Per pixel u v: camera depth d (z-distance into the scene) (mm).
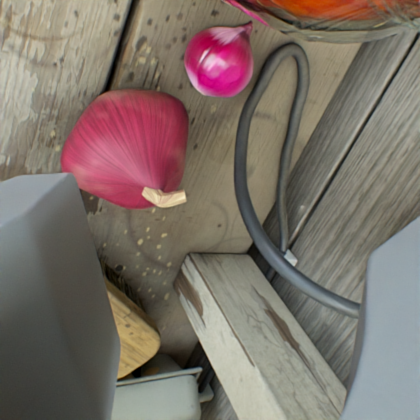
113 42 237
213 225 354
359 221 337
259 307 333
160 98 230
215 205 341
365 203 334
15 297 76
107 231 312
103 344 114
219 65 230
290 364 295
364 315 51
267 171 343
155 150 221
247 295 340
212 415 468
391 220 315
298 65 291
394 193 315
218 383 464
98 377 109
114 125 216
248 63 239
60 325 88
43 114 244
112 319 124
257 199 357
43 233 82
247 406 282
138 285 358
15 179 94
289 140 325
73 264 96
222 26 258
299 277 205
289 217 400
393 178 316
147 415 361
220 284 338
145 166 217
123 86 254
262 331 311
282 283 399
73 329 94
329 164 367
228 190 338
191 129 291
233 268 363
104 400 113
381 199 323
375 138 331
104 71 244
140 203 240
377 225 324
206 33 234
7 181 93
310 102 320
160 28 243
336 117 365
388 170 320
